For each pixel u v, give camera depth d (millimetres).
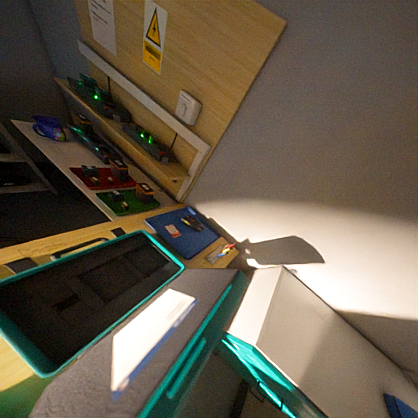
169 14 379
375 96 272
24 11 693
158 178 880
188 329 183
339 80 286
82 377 198
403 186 317
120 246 450
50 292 312
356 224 411
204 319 188
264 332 404
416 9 210
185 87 464
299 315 516
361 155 327
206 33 357
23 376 265
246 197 584
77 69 754
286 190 473
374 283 477
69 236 448
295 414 530
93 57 593
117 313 344
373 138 303
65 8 577
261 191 528
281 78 332
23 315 275
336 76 285
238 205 634
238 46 336
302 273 641
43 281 318
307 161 394
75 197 1273
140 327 251
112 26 492
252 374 597
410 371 599
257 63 334
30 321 275
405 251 380
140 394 130
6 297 279
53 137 709
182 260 592
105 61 573
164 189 904
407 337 518
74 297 337
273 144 418
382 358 591
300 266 625
